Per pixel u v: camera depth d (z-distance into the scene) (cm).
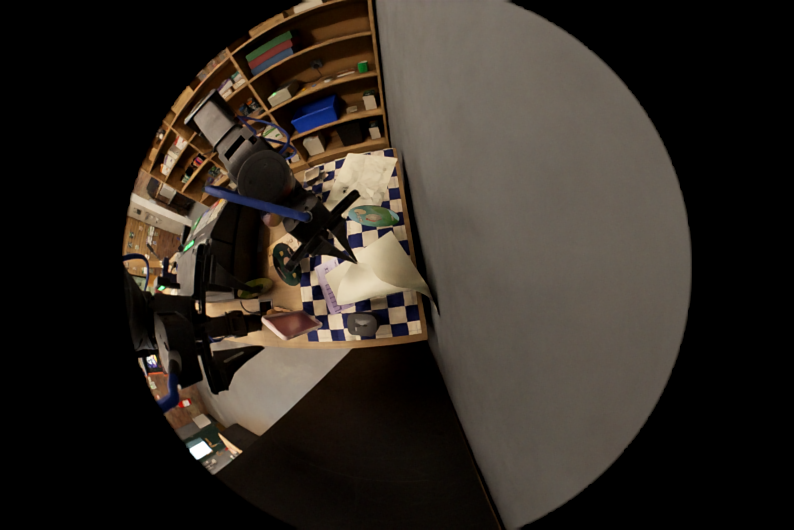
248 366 119.7
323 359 124.3
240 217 34.8
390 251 42.7
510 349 7.5
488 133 6.0
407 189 55.6
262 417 108.0
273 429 14.1
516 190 5.6
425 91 11.6
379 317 39.7
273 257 30.9
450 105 8.3
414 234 57.9
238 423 98.8
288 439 13.0
